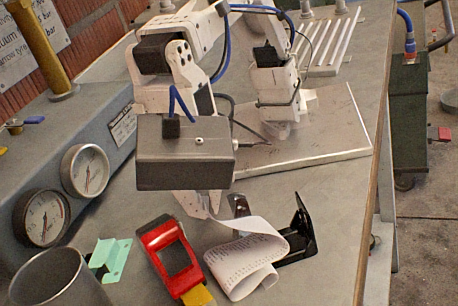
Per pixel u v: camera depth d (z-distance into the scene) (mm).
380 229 1323
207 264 470
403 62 1352
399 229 1605
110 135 658
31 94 840
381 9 957
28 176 530
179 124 298
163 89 364
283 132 615
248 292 439
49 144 582
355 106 646
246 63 901
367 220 486
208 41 382
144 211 591
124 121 684
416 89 1440
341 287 422
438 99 2202
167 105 368
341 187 535
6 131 652
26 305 421
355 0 1398
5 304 514
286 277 447
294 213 518
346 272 435
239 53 953
